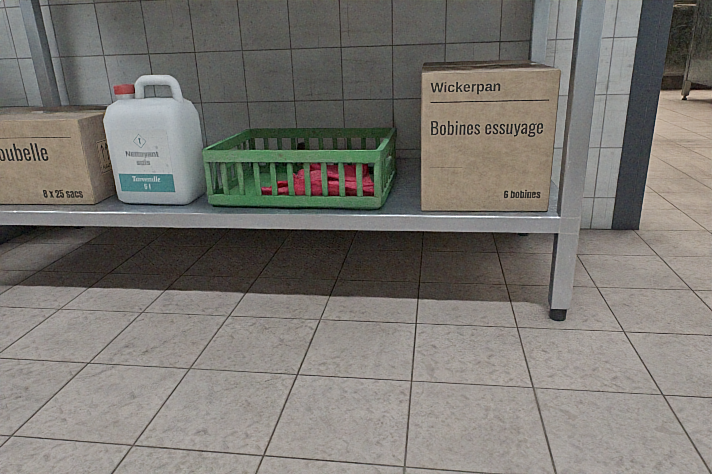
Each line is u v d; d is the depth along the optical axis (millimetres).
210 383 1007
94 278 1478
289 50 1646
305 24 1613
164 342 1150
